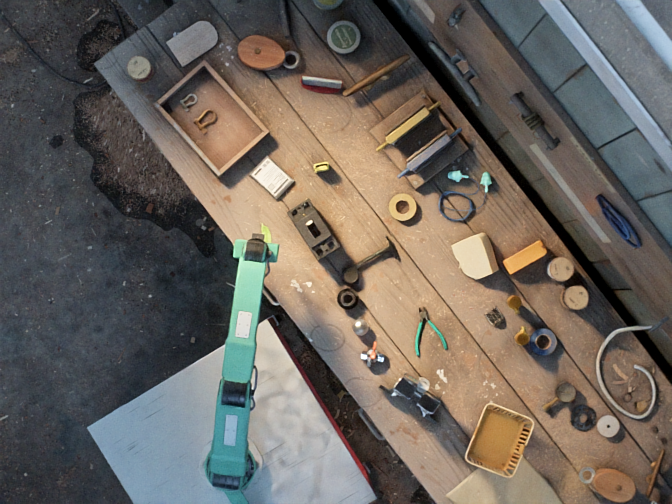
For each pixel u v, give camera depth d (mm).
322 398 5117
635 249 3521
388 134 4224
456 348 4273
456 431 4265
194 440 4357
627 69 2798
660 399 4279
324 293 4270
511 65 3436
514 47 3378
